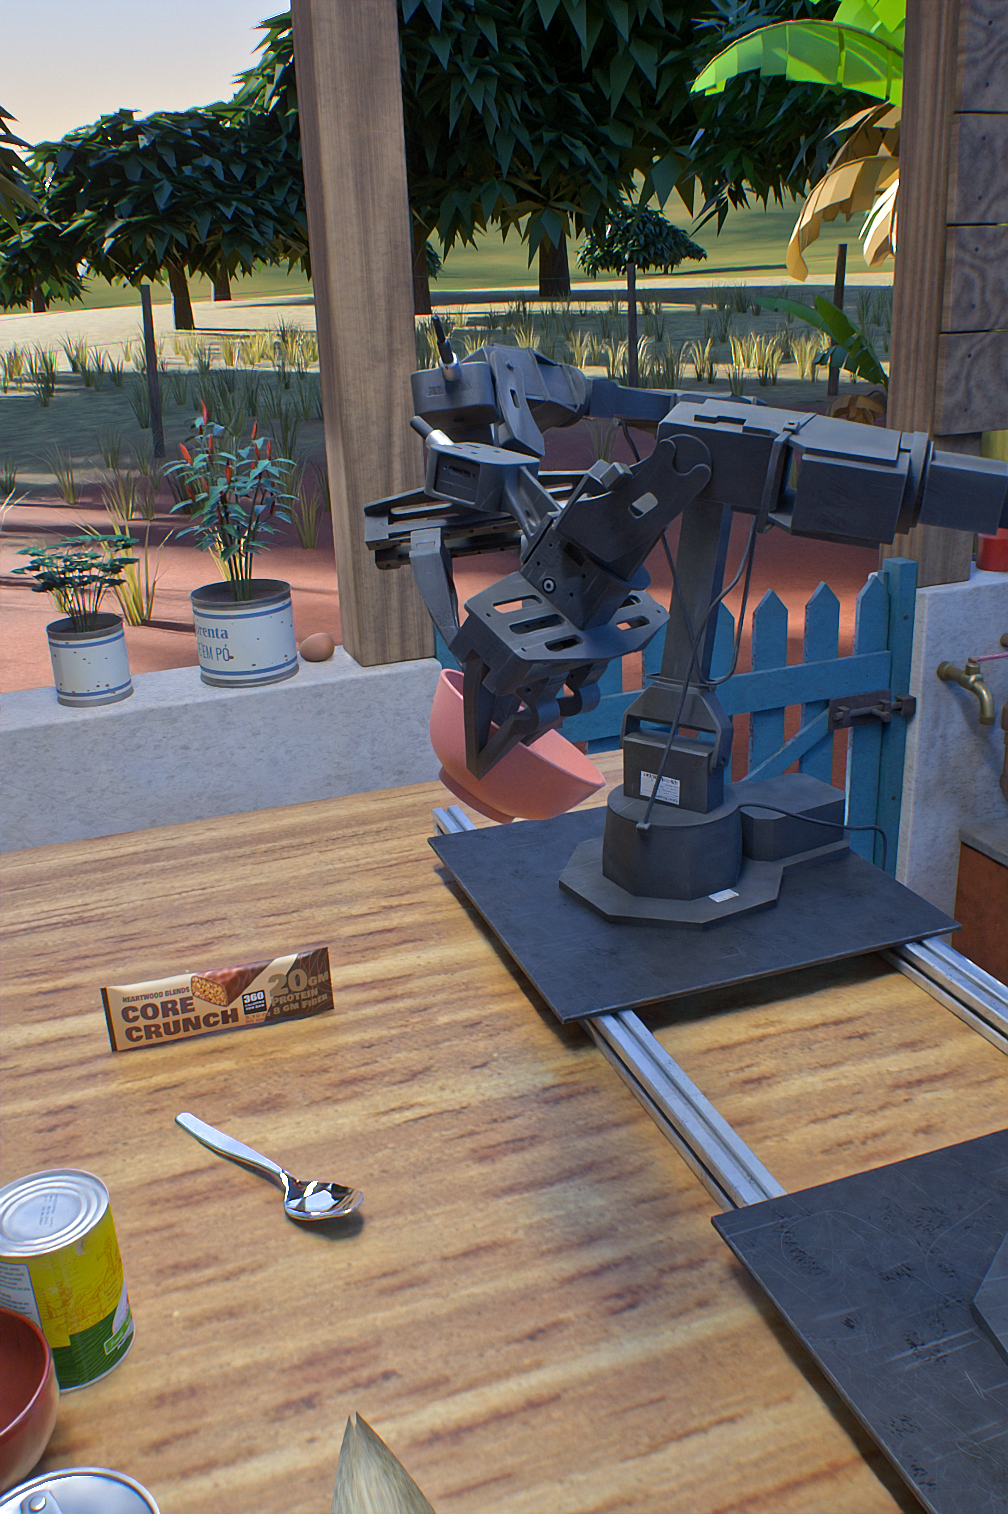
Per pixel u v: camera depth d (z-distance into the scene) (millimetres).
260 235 22660
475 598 621
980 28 1996
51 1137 971
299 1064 1051
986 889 2460
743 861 1263
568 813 1412
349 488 1901
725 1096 988
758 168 10527
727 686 2244
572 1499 666
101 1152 952
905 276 2207
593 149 25873
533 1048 1059
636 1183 899
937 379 2191
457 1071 1033
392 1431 711
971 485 559
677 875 1185
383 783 2037
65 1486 561
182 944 1247
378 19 1709
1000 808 2525
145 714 1868
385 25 1714
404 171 1785
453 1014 1112
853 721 2362
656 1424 708
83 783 1868
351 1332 781
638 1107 980
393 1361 758
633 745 1215
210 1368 757
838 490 555
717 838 1185
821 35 5426
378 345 1849
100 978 1191
